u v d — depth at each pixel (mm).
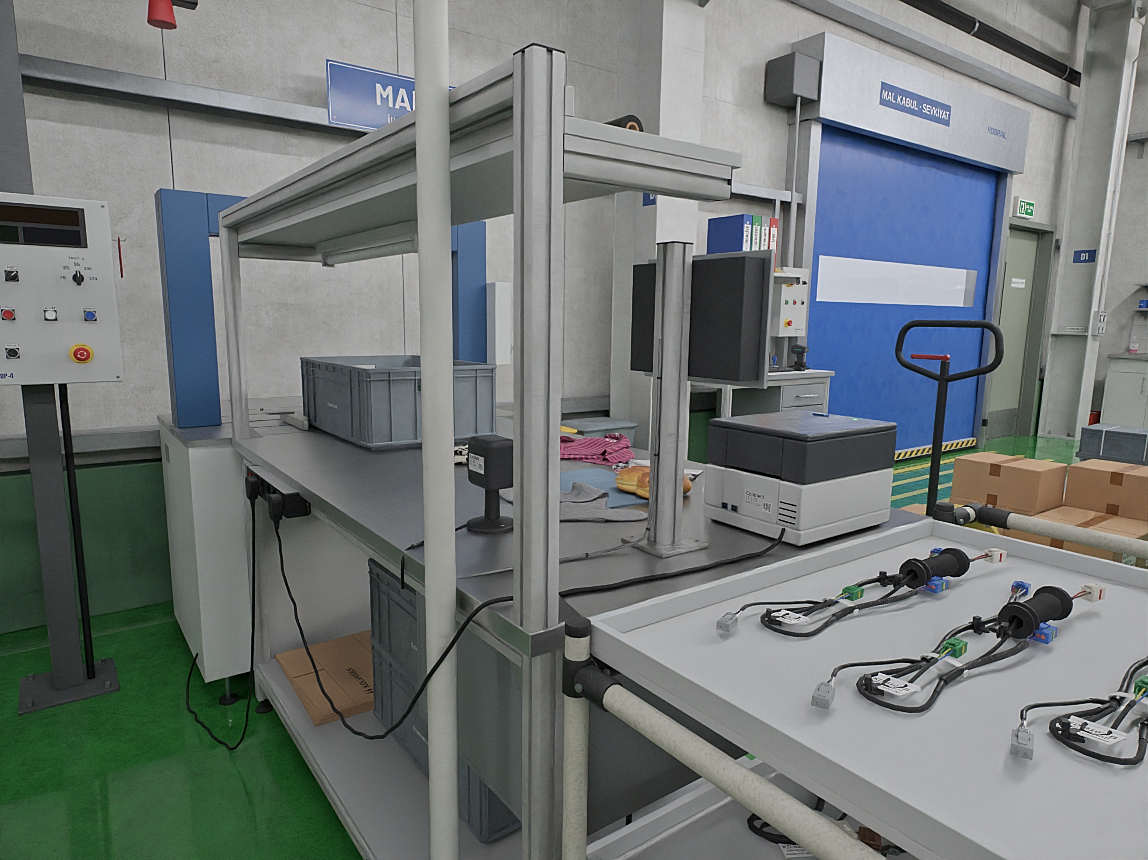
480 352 2845
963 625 843
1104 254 7361
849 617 890
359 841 1493
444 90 847
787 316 4919
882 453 1253
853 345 5719
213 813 1773
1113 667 771
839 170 5338
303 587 2312
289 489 1592
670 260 1072
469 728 1141
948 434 6794
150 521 2972
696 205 3972
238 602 2201
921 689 719
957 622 880
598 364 4384
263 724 2157
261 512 2135
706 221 4747
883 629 857
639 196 4122
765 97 4878
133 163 2869
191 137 2972
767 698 697
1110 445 5787
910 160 5856
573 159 777
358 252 1786
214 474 2110
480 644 1086
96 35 2746
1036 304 7690
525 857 925
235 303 2026
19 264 1993
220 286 3111
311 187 1338
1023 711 649
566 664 787
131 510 2927
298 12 3142
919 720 663
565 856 828
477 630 980
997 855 464
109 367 2148
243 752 2019
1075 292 7605
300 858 1630
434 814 993
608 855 875
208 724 2154
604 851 870
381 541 1190
